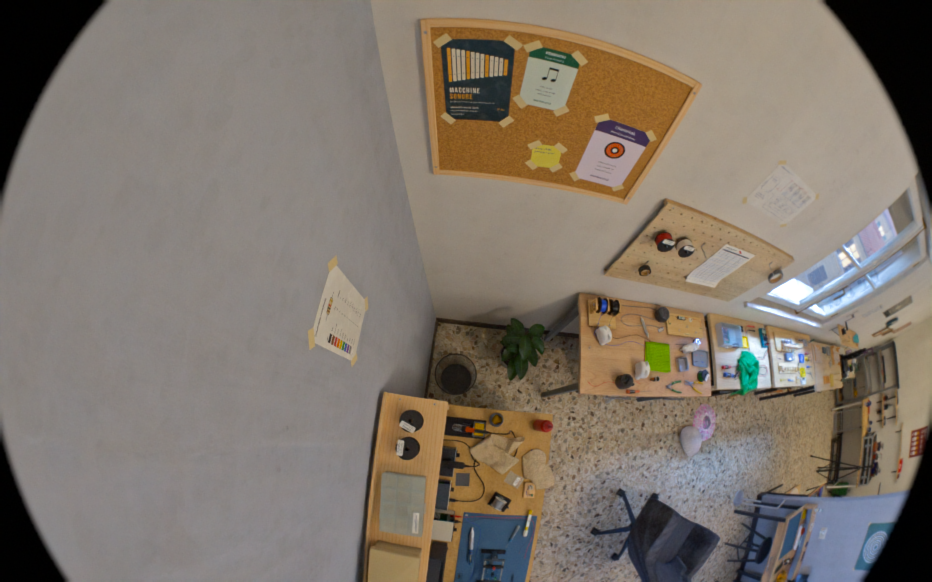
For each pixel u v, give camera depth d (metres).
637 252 0.942
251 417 0.275
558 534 1.586
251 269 0.265
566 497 1.686
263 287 0.292
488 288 1.491
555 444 1.822
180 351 0.171
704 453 1.733
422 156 0.714
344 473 0.574
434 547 0.925
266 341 0.307
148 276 0.129
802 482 1.403
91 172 0.050
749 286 0.939
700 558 0.875
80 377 0.061
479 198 0.861
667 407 1.891
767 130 0.324
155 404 0.136
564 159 0.646
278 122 0.242
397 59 0.434
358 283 0.598
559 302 1.542
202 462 0.184
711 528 1.462
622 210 0.791
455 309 1.849
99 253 0.077
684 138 0.479
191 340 0.185
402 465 0.775
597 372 1.244
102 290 0.084
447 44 0.391
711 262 0.870
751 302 1.106
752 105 0.295
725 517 1.478
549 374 1.994
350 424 0.613
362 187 0.531
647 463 1.744
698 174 0.561
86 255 0.065
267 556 0.251
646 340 1.298
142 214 0.111
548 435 1.158
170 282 0.154
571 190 0.742
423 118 0.591
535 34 0.349
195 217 0.170
